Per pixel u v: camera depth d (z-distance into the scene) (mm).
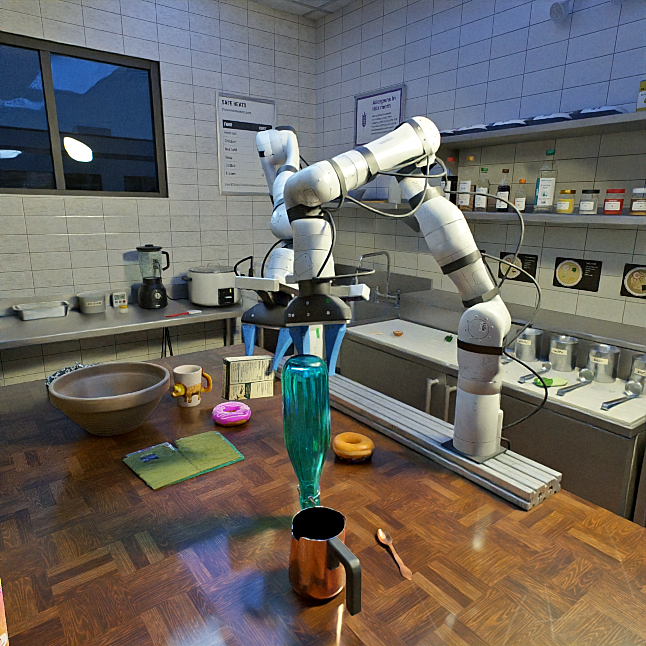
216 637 683
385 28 3035
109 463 1123
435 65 2774
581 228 2250
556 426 1695
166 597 750
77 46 2740
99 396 1373
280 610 728
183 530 899
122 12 2822
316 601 744
